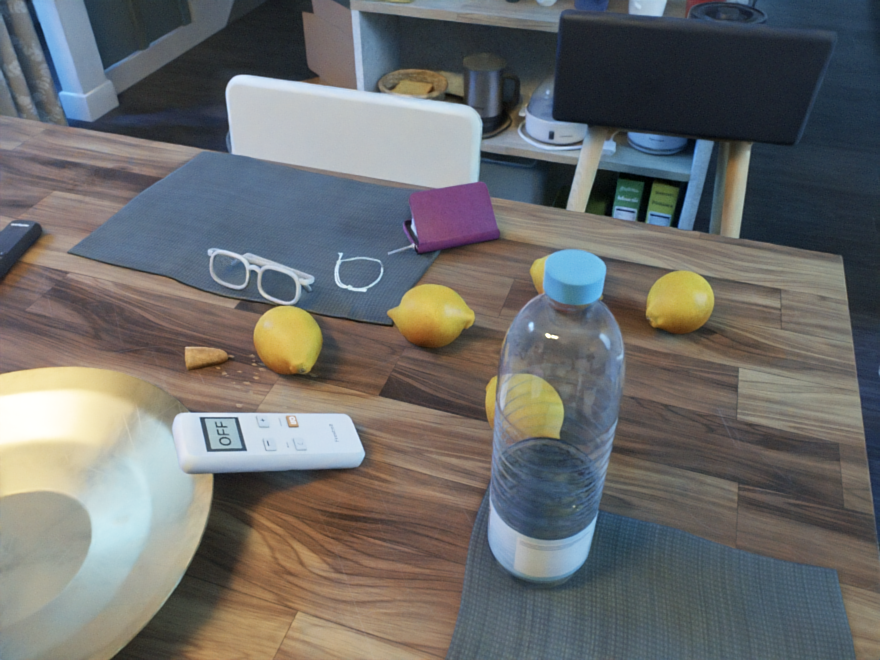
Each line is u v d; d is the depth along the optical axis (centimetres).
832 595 56.9
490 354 77.9
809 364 76.8
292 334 71.5
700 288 76.6
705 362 77.0
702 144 168.4
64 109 292.5
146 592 54.1
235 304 84.2
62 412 68.0
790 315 82.7
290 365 71.7
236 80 121.7
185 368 76.3
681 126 124.0
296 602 56.9
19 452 66.2
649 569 58.7
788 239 229.9
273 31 367.6
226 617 56.0
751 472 66.2
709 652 53.7
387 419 71.0
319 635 54.9
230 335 80.2
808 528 61.9
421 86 193.9
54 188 103.6
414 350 78.4
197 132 284.9
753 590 57.3
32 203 100.6
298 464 62.7
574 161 180.7
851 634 54.5
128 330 80.8
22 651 52.7
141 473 63.9
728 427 70.3
